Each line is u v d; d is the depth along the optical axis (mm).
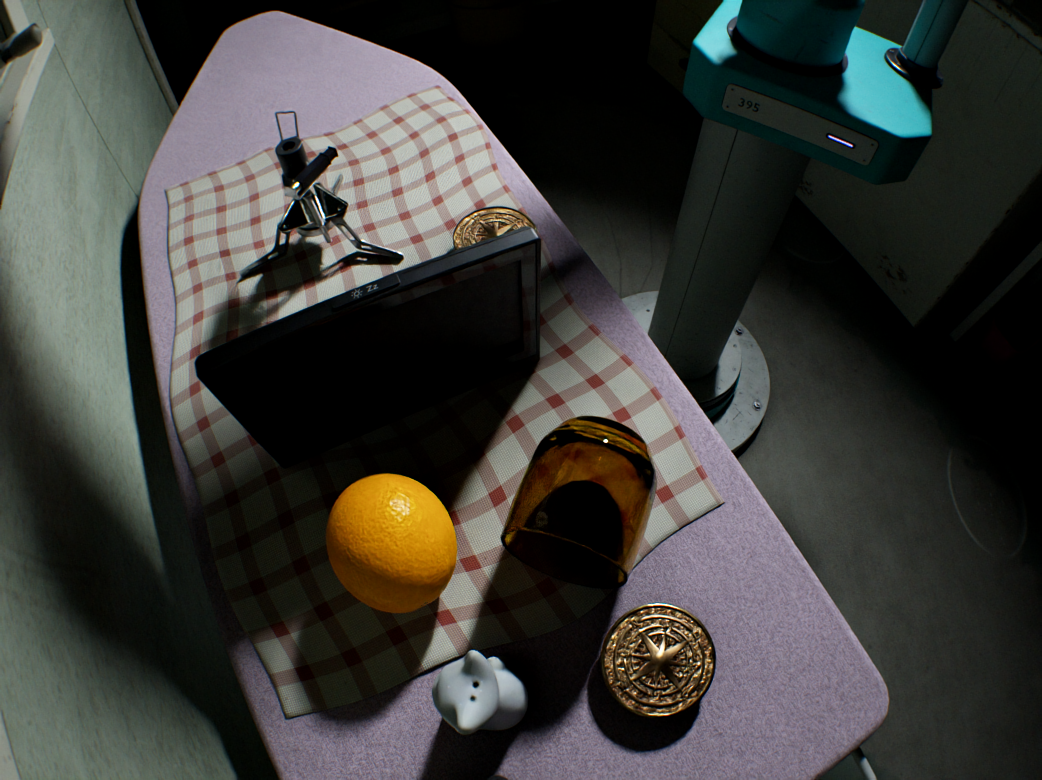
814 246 1722
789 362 1522
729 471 417
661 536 393
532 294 370
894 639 1213
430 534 319
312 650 342
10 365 270
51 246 365
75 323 383
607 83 2033
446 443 412
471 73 2023
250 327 445
